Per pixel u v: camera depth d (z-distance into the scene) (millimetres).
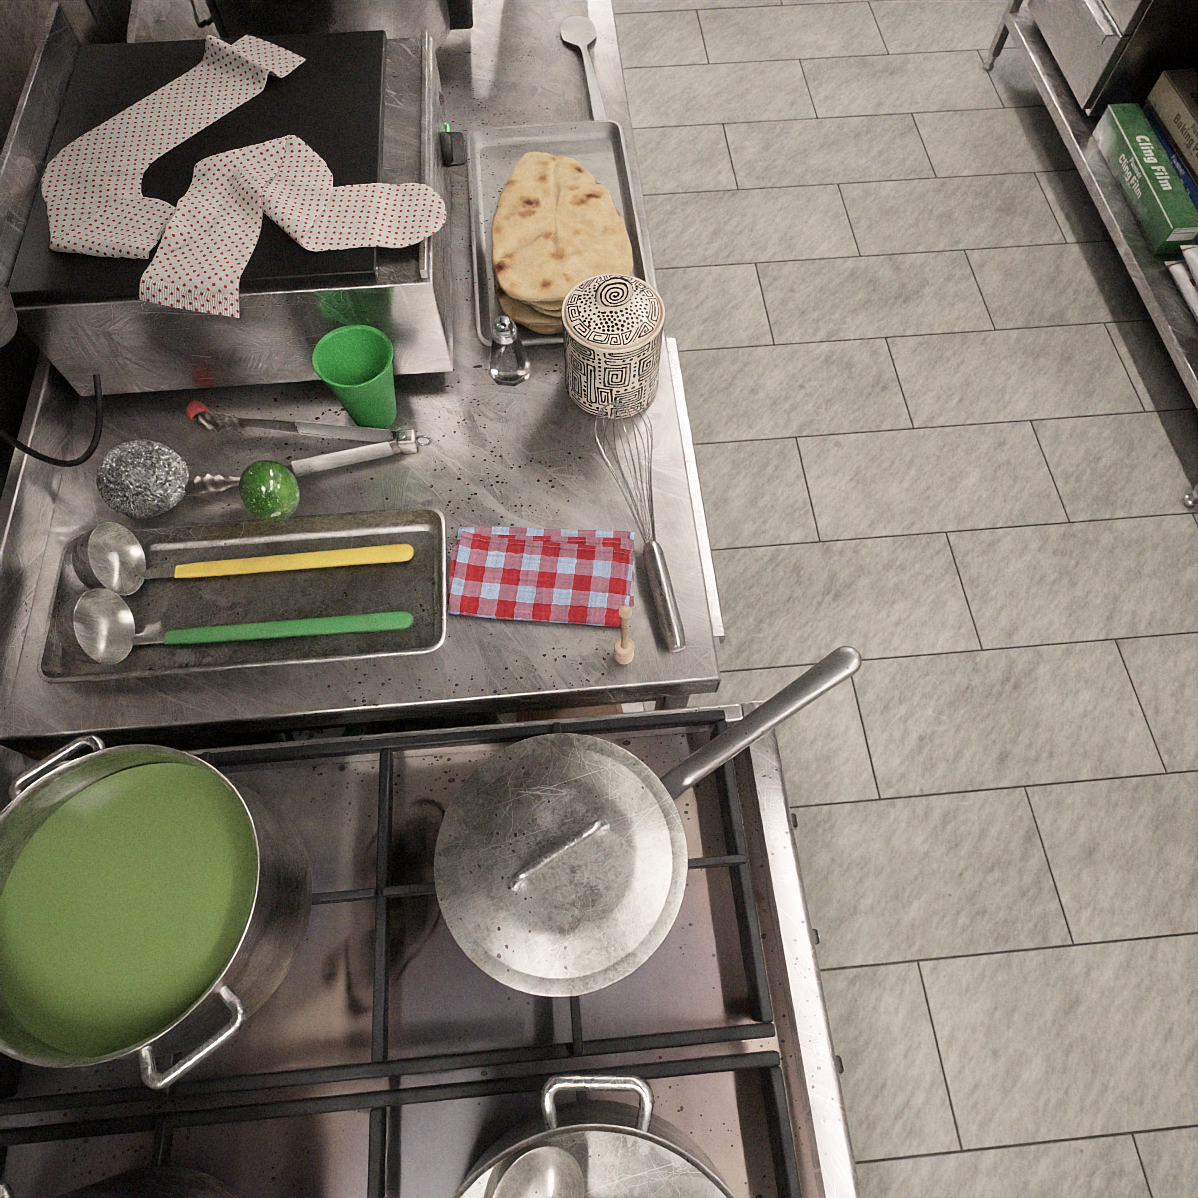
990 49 2649
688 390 2122
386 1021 695
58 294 829
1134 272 2084
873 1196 1386
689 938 766
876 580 1887
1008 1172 1401
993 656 1807
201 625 852
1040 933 1564
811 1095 687
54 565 883
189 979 617
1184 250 2006
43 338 871
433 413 971
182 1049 647
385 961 710
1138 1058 1475
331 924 771
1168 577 1893
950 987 1523
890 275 2299
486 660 837
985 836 1641
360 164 907
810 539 1933
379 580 875
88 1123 658
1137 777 1693
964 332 2212
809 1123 692
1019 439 2059
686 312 2237
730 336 2201
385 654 813
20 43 993
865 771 1696
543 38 1285
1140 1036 1490
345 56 990
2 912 637
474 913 612
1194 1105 1444
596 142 1178
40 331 862
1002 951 1552
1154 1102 1445
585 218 1022
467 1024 735
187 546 891
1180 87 2108
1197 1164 1406
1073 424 2079
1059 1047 1482
